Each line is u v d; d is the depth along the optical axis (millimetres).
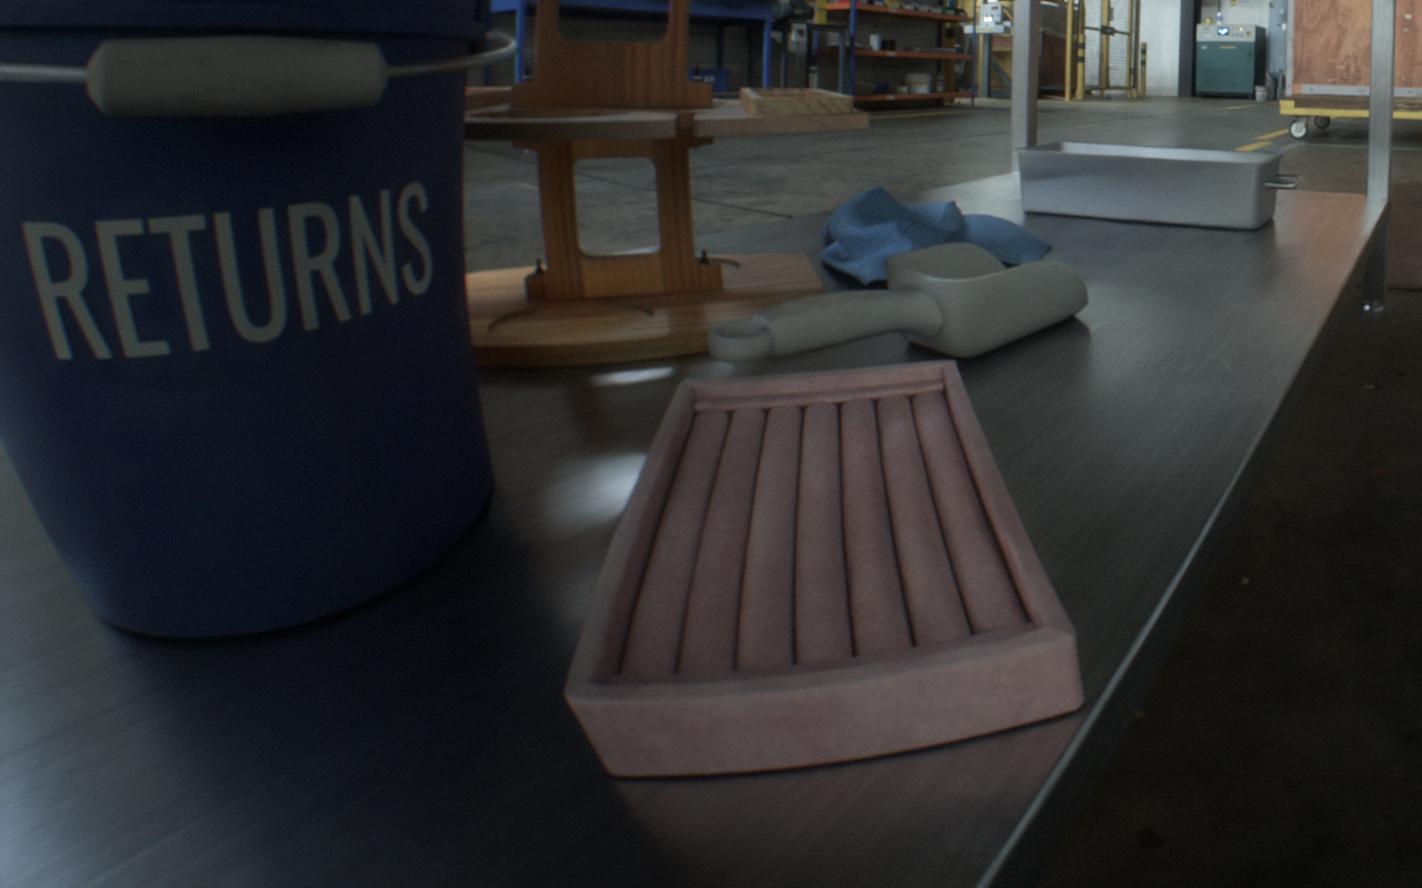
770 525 197
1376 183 1150
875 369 328
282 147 83
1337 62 4440
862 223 608
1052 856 131
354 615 74
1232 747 330
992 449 321
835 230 609
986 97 9358
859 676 135
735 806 99
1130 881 230
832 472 244
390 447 113
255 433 61
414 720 61
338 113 106
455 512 139
